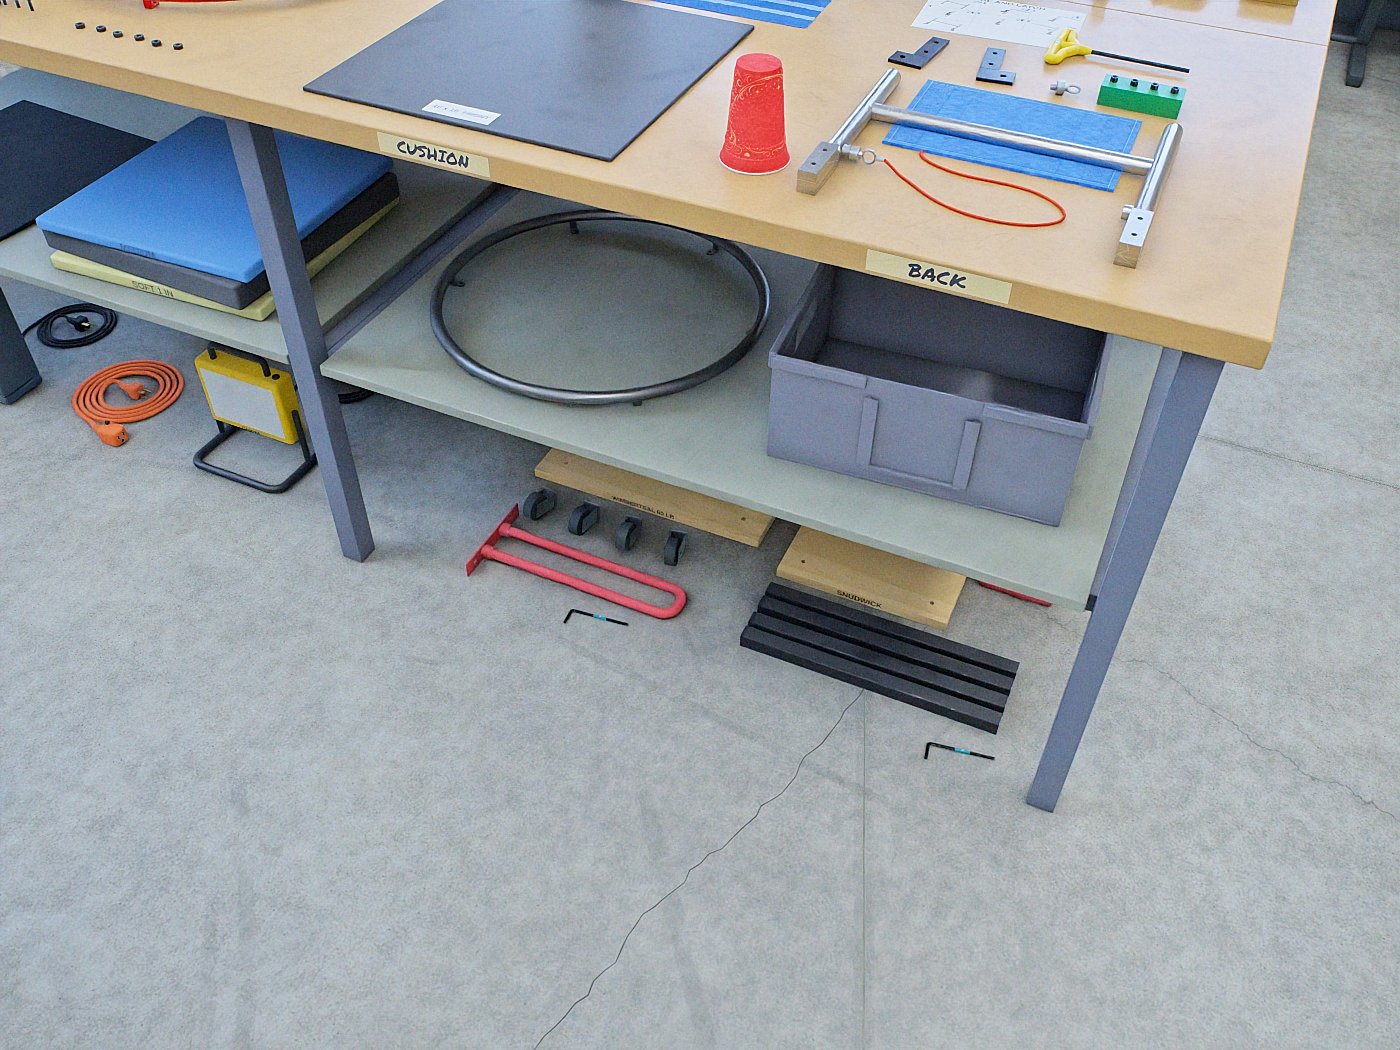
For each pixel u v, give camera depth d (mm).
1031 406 1751
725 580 2078
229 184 2009
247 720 1849
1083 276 1196
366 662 1935
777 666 1942
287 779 1773
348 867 1672
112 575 2063
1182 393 1239
